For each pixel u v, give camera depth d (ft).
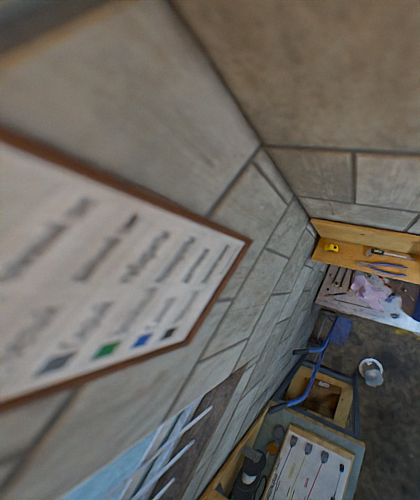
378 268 2.579
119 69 0.502
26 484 0.609
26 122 0.405
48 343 0.530
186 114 0.685
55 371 0.564
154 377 0.940
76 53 0.434
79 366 0.616
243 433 2.750
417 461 4.695
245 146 0.993
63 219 0.480
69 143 0.466
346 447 3.109
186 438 1.770
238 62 0.662
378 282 4.517
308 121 0.843
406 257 2.572
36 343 0.508
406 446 4.841
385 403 5.279
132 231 0.628
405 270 2.510
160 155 0.652
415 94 0.624
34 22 0.383
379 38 0.508
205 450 1.765
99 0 0.445
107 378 0.734
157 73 0.575
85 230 0.523
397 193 1.256
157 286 0.773
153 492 1.637
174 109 0.646
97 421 0.752
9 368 0.479
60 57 0.417
